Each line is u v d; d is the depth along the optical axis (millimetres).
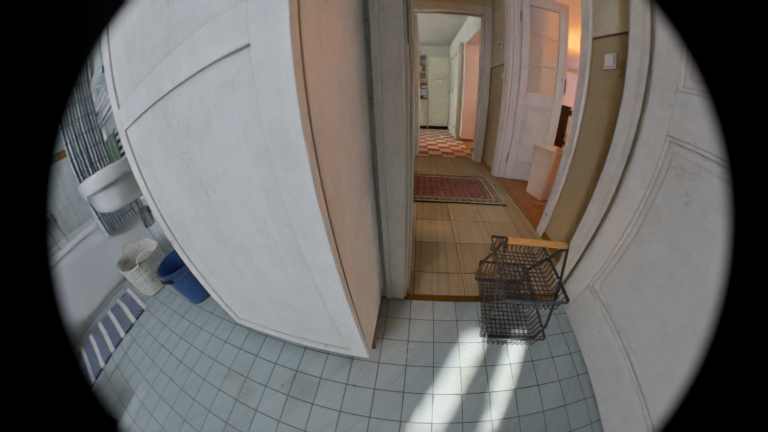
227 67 153
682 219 200
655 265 283
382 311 830
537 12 1009
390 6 303
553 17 979
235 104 177
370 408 493
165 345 531
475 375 563
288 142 200
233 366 556
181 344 566
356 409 489
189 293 722
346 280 359
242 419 392
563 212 961
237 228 297
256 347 648
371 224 558
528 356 580
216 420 356
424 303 855
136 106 166
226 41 131
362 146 424
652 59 193
